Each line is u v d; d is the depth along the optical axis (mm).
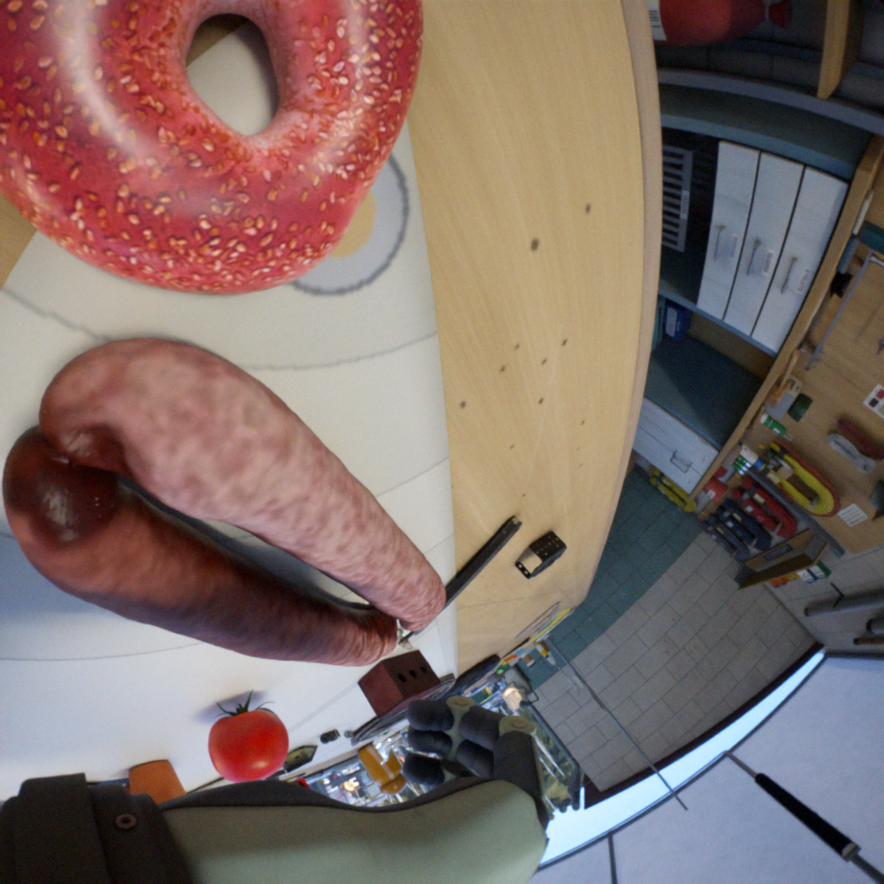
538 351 162
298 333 99
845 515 1208
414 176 81
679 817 1867
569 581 852
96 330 69
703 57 487
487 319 132
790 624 2197
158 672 176
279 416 85
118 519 77
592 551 734
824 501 1247
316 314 97
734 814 1416
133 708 190
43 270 53
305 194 57
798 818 902
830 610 1563
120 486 80
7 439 70
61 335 64
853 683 1327
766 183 463
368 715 634
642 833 2037
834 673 1621
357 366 117
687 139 651
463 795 64
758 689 2186
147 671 170
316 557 123
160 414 63
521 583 499
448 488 202
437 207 91
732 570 2688
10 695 123
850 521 1185
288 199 56
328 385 117
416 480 180
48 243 51
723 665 2459
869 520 1045
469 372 148
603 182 107
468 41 56
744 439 1758
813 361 952
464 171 85
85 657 137
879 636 1199
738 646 2435
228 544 141
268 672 250
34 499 58
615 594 3262
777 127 360
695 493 1867
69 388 58
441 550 255
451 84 64
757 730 2016
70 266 57
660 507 3278
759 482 1813
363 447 145
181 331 81
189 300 77
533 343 156
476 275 115
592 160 98
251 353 96
